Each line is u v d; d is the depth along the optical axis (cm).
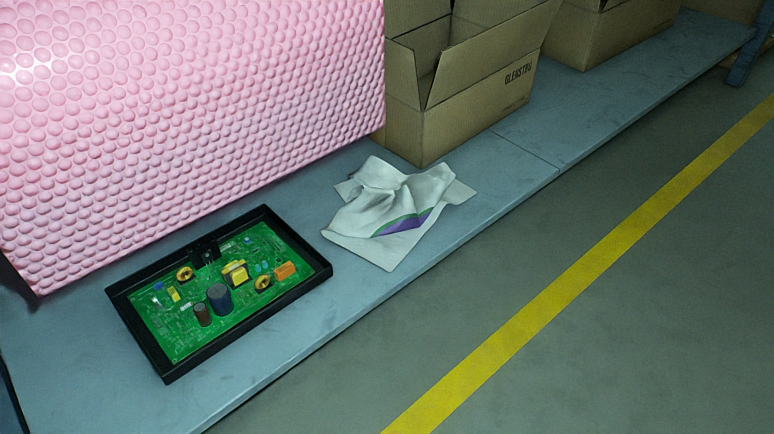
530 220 110.9
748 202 114.3
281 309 73.7
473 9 112.4
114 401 64.3
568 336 90.0
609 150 128.6
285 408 81.0
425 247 82.5
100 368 67.6
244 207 89.7
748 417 79.5
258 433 78.2
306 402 81.7
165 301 74.4
